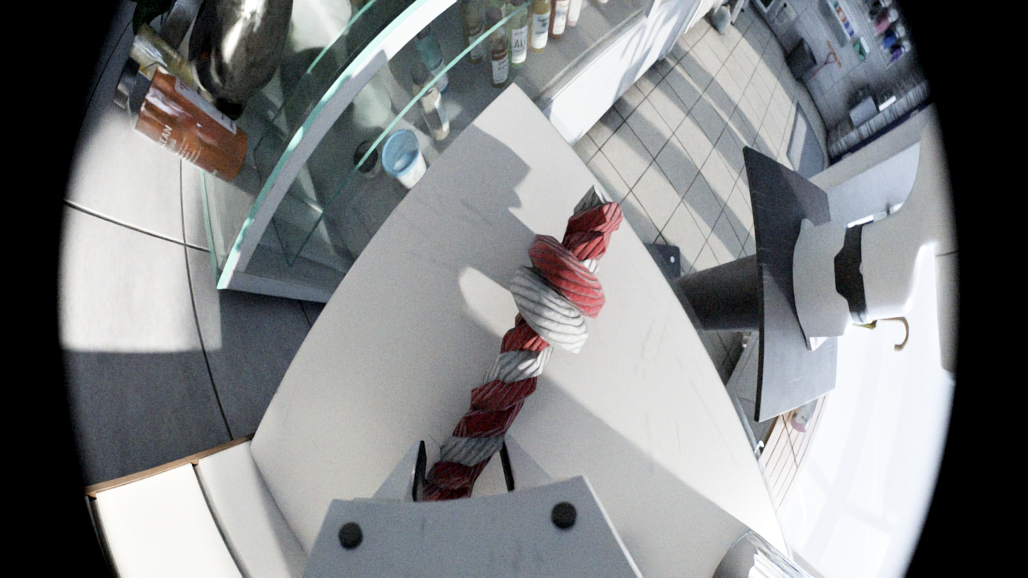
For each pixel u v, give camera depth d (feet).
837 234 0.637
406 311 0.460
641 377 0.446
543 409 0.445
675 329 0.450
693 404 0.439
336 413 0.448
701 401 0.439
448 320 0.458
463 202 0.472
